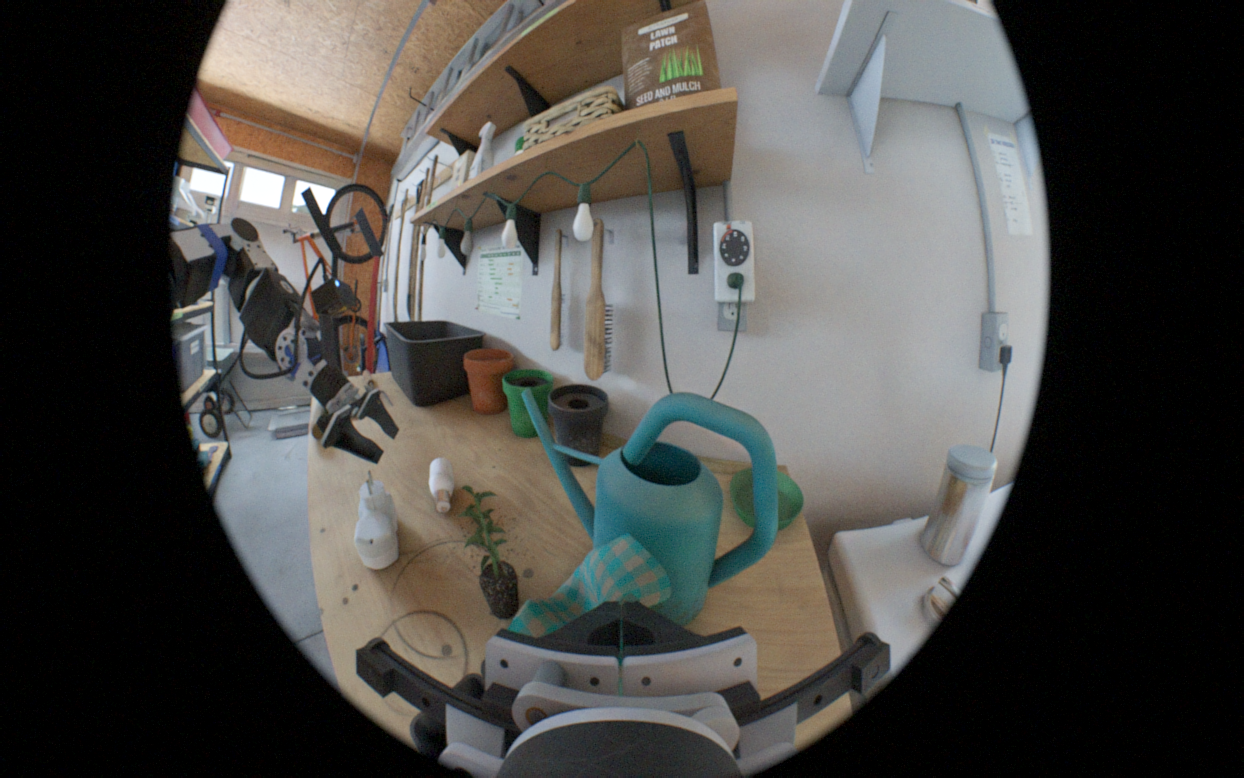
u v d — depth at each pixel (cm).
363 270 180.9
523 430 46.7
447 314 93.2
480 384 52.8
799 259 36.3
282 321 14.3
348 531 11.9
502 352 66.2
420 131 110.2
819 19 32.4
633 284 52.2
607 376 53.3
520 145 51.8
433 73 112.8
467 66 89.2
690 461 21.5
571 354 58.6
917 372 21.0
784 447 33.8
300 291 114.1
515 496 29.7
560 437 40.1
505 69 53.3
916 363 21.4
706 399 17.7
